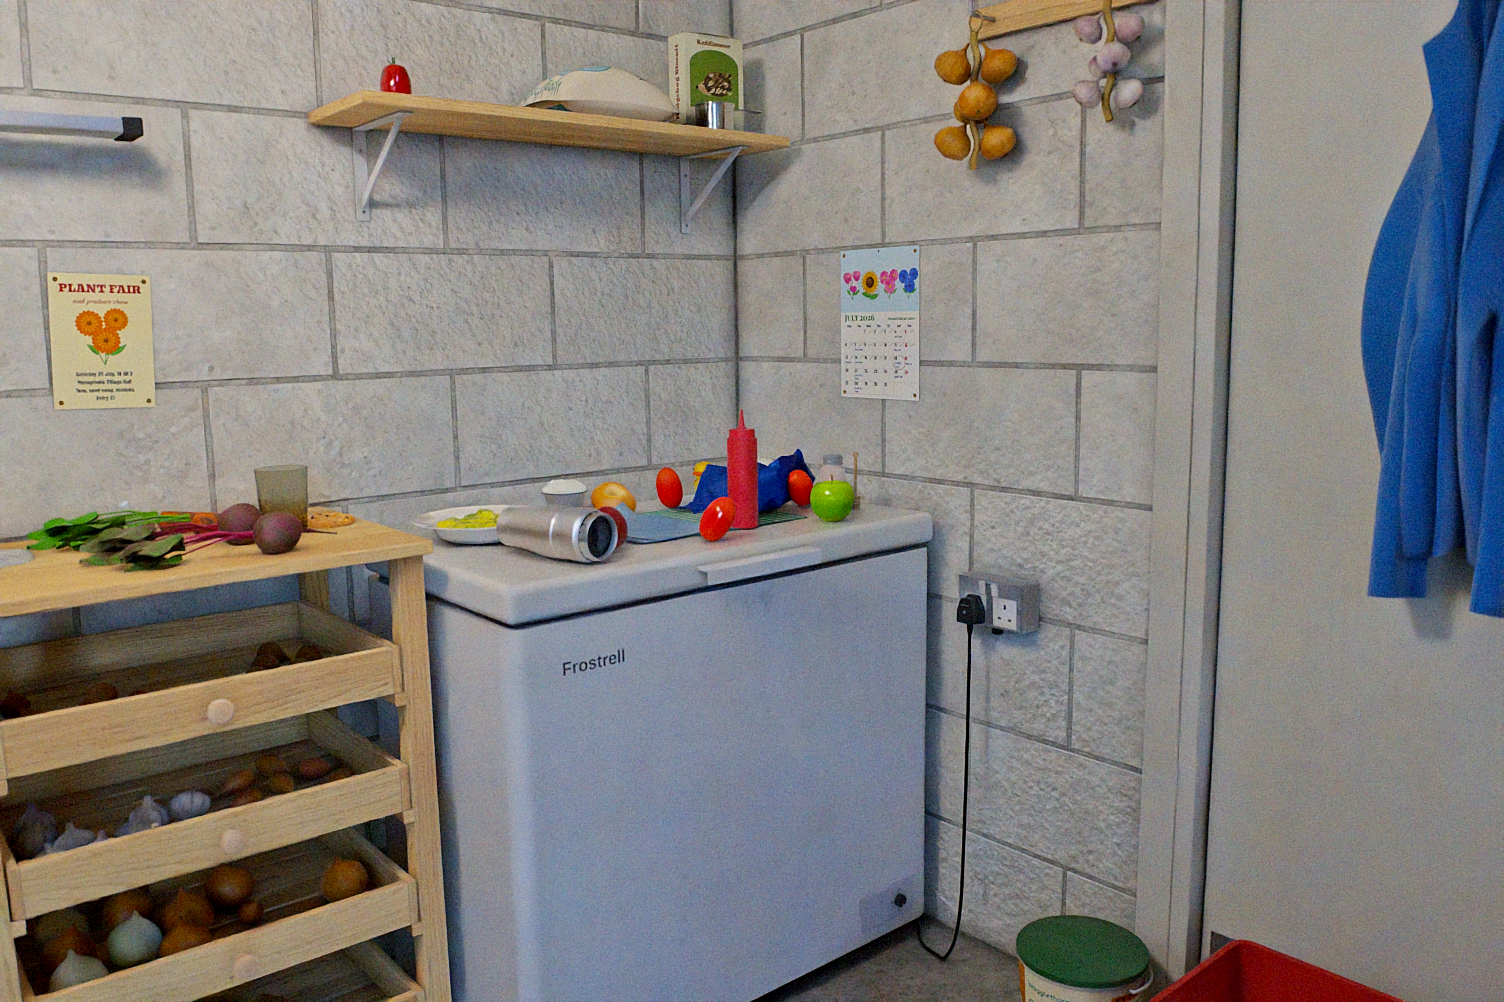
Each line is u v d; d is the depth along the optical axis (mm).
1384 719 1665
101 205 1791
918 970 2179
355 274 2065
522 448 2317
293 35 1951
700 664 1864
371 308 2090
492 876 1757
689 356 2561
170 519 1758
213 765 1916
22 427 1752
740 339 2633
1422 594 1571
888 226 2258
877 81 2239
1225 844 1879
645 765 1813
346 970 1968
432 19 2106
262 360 1976
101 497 1834
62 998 1463
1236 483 1803
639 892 1830
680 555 1828
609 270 2406
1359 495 1661
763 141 2324
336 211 2031
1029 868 2158
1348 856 1725
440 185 2150
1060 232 1968
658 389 2516
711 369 2604
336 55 2002
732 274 2615
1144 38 1807
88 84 1761
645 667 1794
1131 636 1945
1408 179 1555
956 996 2091
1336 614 1704
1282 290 1715
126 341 1833
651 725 1813
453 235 2177
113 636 1822
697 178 2526
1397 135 1568
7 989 1417
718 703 1897
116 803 1762
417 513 2187
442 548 1916
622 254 2426
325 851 2010
